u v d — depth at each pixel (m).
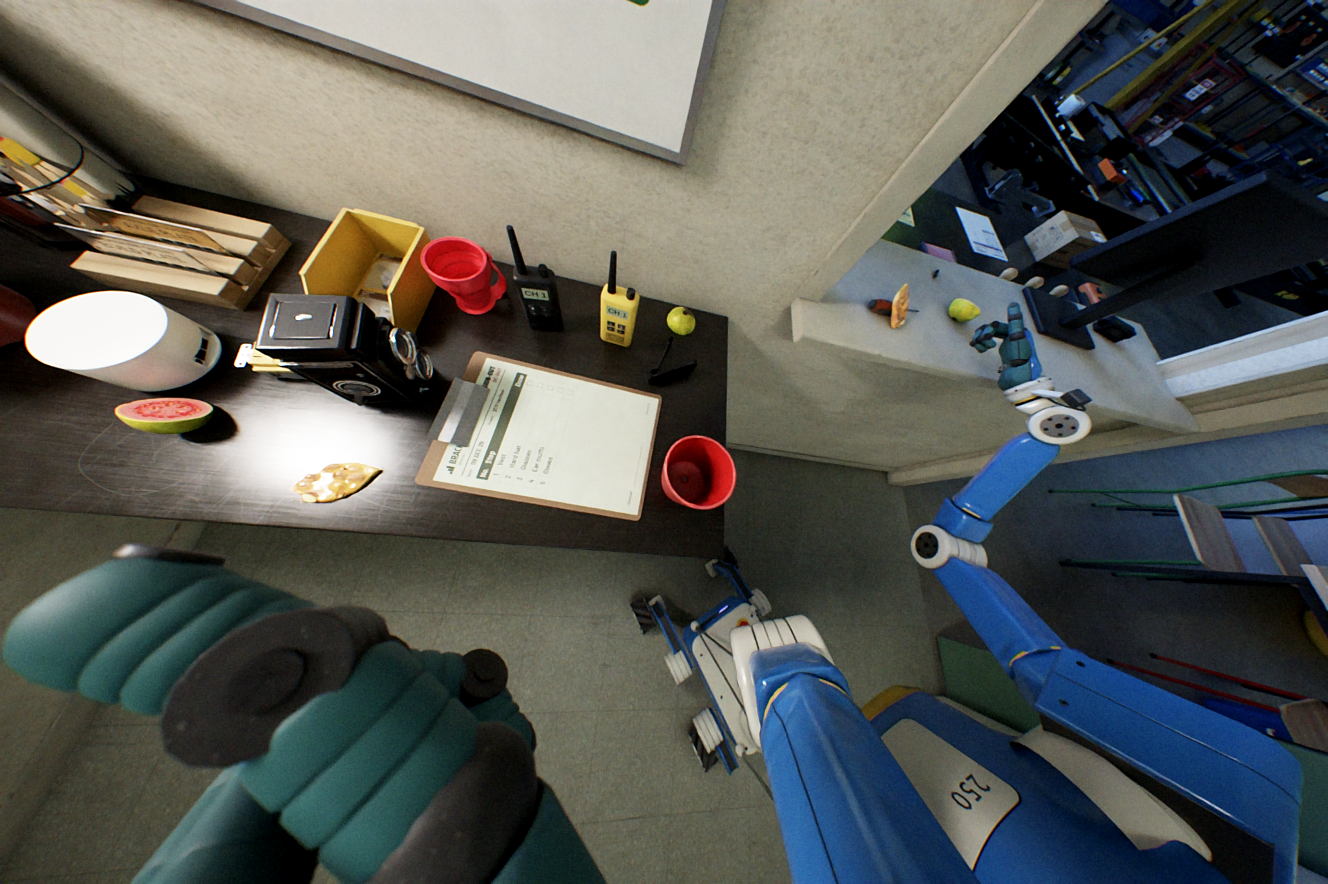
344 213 0.444
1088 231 0.980
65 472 0.343
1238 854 0.276
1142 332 0.880
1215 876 0.269
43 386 0.362
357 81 0.347
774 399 1.015
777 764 0.179
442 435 0.432
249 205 0.489
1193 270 0.591
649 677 1.160
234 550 1.002
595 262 0.555
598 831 0.991
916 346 0.617
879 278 0.662
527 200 0.459
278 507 0.377
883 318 0.621
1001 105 0.317
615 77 0.318
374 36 0.304
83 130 0.417
